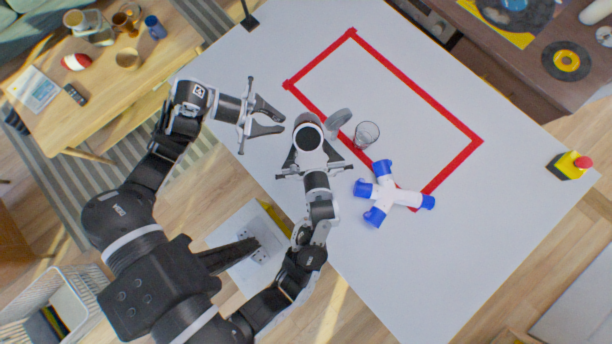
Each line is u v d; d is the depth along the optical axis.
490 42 0.902
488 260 0.745
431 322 0.718
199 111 0.453
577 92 0.849
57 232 1.653
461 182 0.795
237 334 0.408
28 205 1.701
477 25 0.919
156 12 1.445
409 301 0.732
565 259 1.473
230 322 0.416
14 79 1.398
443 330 0.713
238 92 0.898
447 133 0.830
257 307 0.462
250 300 0.471
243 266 1.090
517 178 0.789
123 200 0.440
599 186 1.547
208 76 0.917
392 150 0.827
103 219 0.407
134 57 1.374
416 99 0.860
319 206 0.449
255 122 0.495
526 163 0.797
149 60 1.382
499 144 0.814
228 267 0.762
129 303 0.363
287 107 0.877
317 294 1.499
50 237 1.649
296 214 0.799
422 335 0.713
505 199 0.778
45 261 1.618
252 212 1.146
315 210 0.444
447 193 0.790
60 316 1.458
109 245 0.400
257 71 0.912
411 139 0.832
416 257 0.756
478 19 0.924
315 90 0.885
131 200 0.446
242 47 0.935
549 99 0.862
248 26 0.939
